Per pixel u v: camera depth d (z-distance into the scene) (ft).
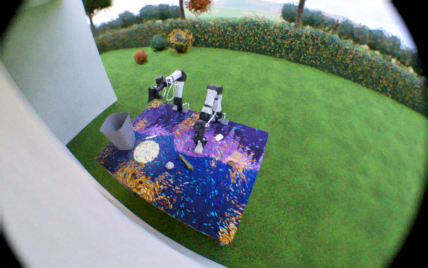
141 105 11.014
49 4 4.171
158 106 5.573
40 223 0.396
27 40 4.048
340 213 4.616
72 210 0.877
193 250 4.472
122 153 4.044
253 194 5.915
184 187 3.293
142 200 5.897
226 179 3.387
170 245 3.006
